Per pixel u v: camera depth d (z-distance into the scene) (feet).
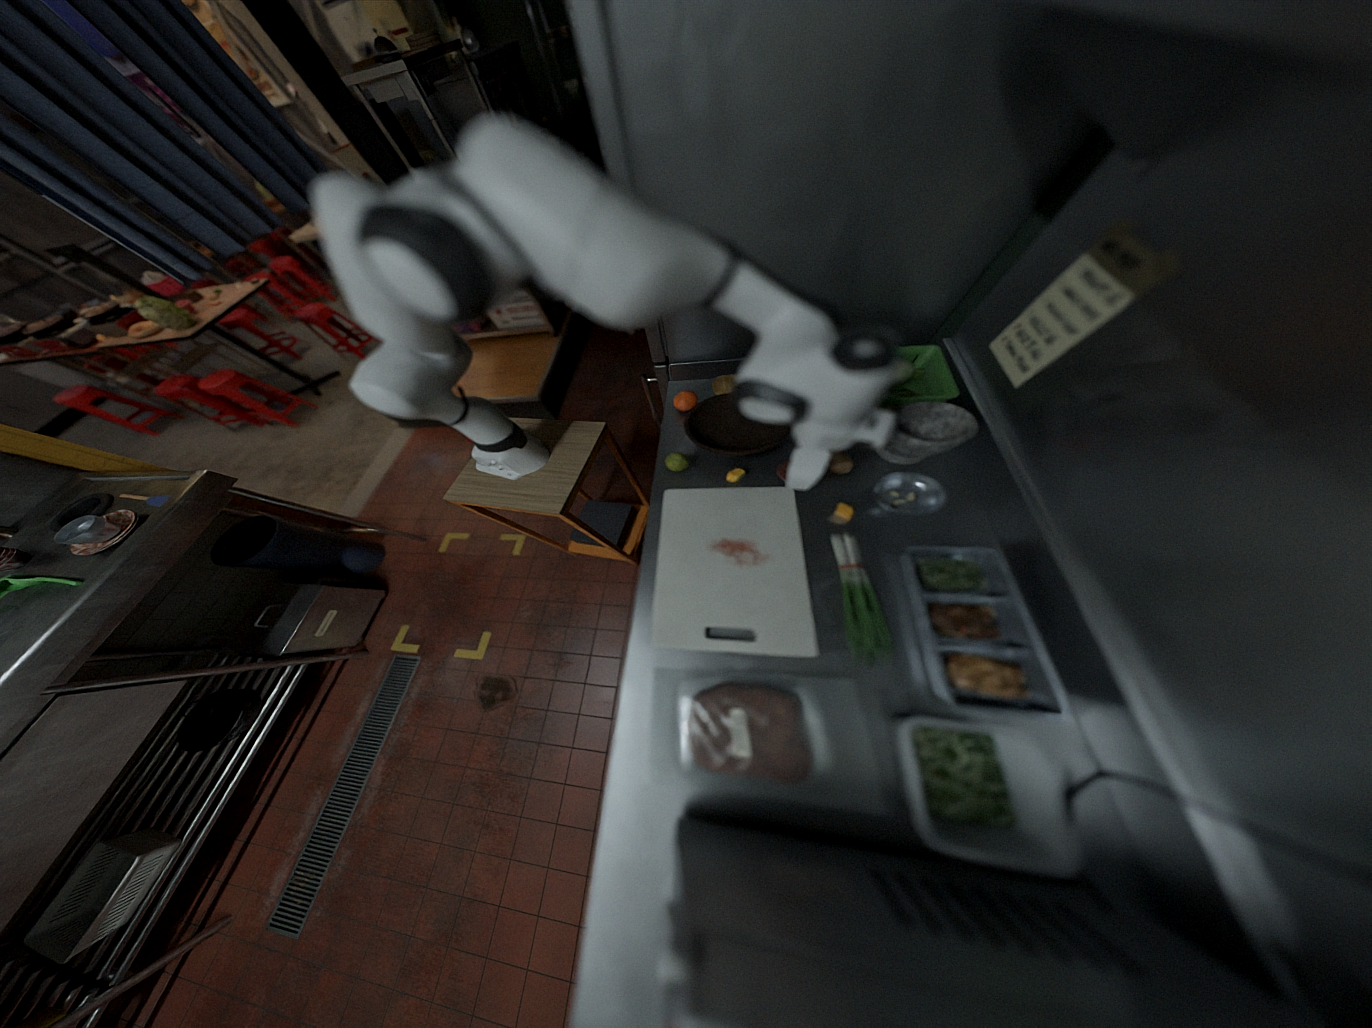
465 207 0.811
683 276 0.959
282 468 7.627
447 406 1.803
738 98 1.384
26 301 10.459
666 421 2.624
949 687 1.482
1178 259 1.147
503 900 3.358
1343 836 0.815
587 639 4.567
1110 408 1.331
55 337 6.806
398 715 4.437
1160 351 1.185
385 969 3.236
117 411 10.475
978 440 1.934
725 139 1.506
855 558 1.796
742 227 1.842
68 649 2.581
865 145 1.496
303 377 9.033
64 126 3.442
